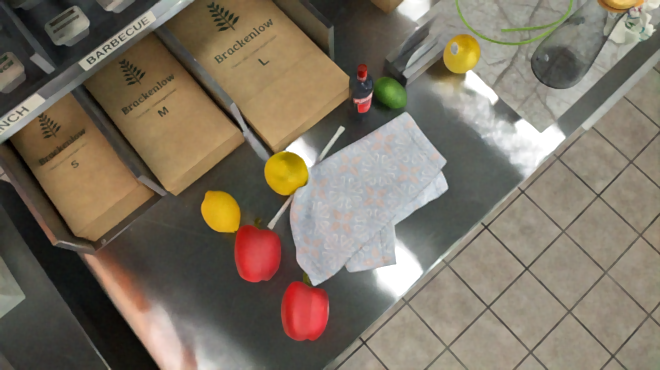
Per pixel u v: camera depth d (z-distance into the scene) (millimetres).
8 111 567
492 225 1672
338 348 710
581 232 1656
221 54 817
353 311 725
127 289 744
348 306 727
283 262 750
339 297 731
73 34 595
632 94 1805
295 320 656
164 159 750
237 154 805
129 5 632
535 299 1594
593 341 1548
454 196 773
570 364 1530
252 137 813
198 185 791
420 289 1616
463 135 803
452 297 1605
